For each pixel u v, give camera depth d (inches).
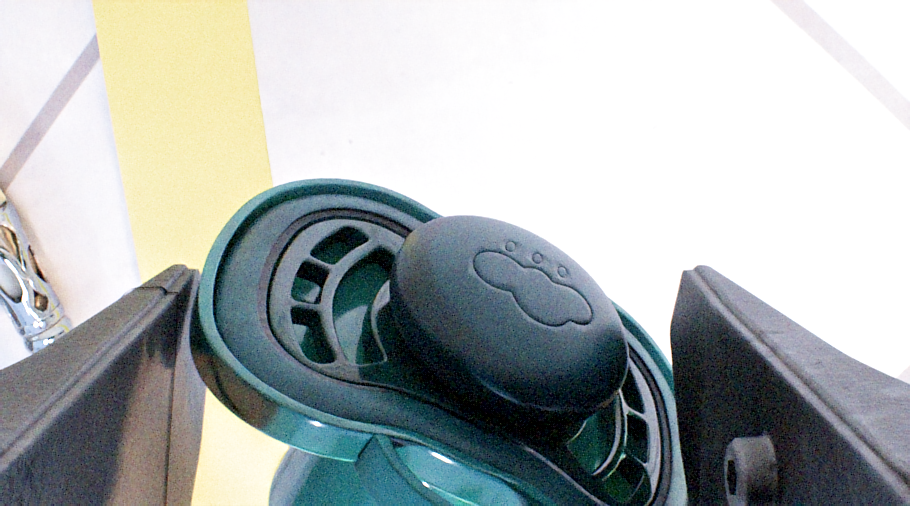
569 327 5.17
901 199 10.94
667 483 5.58
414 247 5.24
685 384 5.50
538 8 10.45
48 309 11.15
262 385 4.84
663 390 5.99
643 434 5.75
